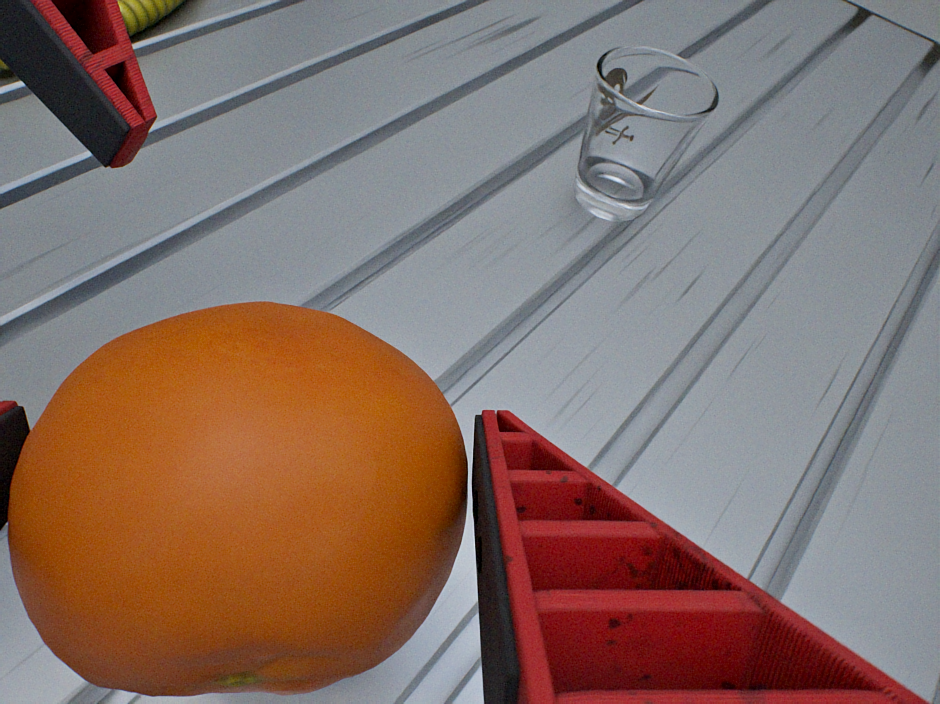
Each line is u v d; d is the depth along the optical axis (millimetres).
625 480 203
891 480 220
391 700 157
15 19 86
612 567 67
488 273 248
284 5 350
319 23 335
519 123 310
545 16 380
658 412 236
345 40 330
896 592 195
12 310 205
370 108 298
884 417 236
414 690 170
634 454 224
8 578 159
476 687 162
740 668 58
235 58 305
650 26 394
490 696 61
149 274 222
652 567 67
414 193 268
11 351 196
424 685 171
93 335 204
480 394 214
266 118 282
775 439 222
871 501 214
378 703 156
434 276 242
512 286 246
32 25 85
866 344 258
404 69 322
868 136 381
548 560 66
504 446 87
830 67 400
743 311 275
